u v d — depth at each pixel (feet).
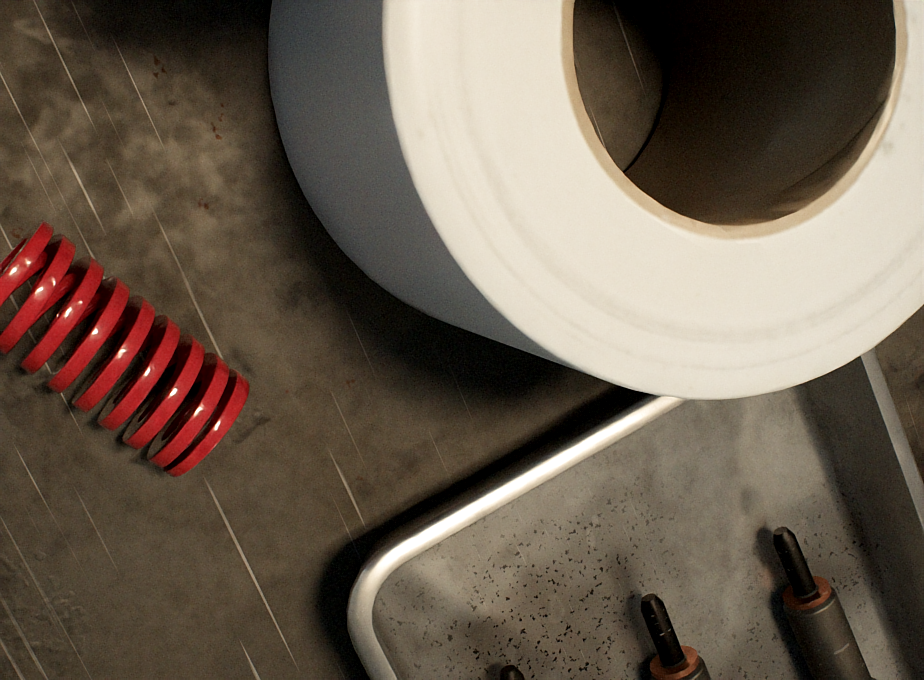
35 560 1.141
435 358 1.242
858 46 1.002
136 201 1.129
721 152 1.143
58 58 1.092
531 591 1.297
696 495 1.346
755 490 1.370
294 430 1.205
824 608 1.346
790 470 1.382
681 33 1.238
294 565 1.223
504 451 1.280
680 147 1.213
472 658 1.285
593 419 1.285
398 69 0.838
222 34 1.134
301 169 1.131
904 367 1.430
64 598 1.154
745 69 1.148
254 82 1.149
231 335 1.173
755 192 1.038
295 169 1.150
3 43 1.076
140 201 1.130
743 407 1.351
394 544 1.129
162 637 1.189
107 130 1.113
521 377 1.276
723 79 1.181
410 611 1.255
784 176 1.029
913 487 1.309
